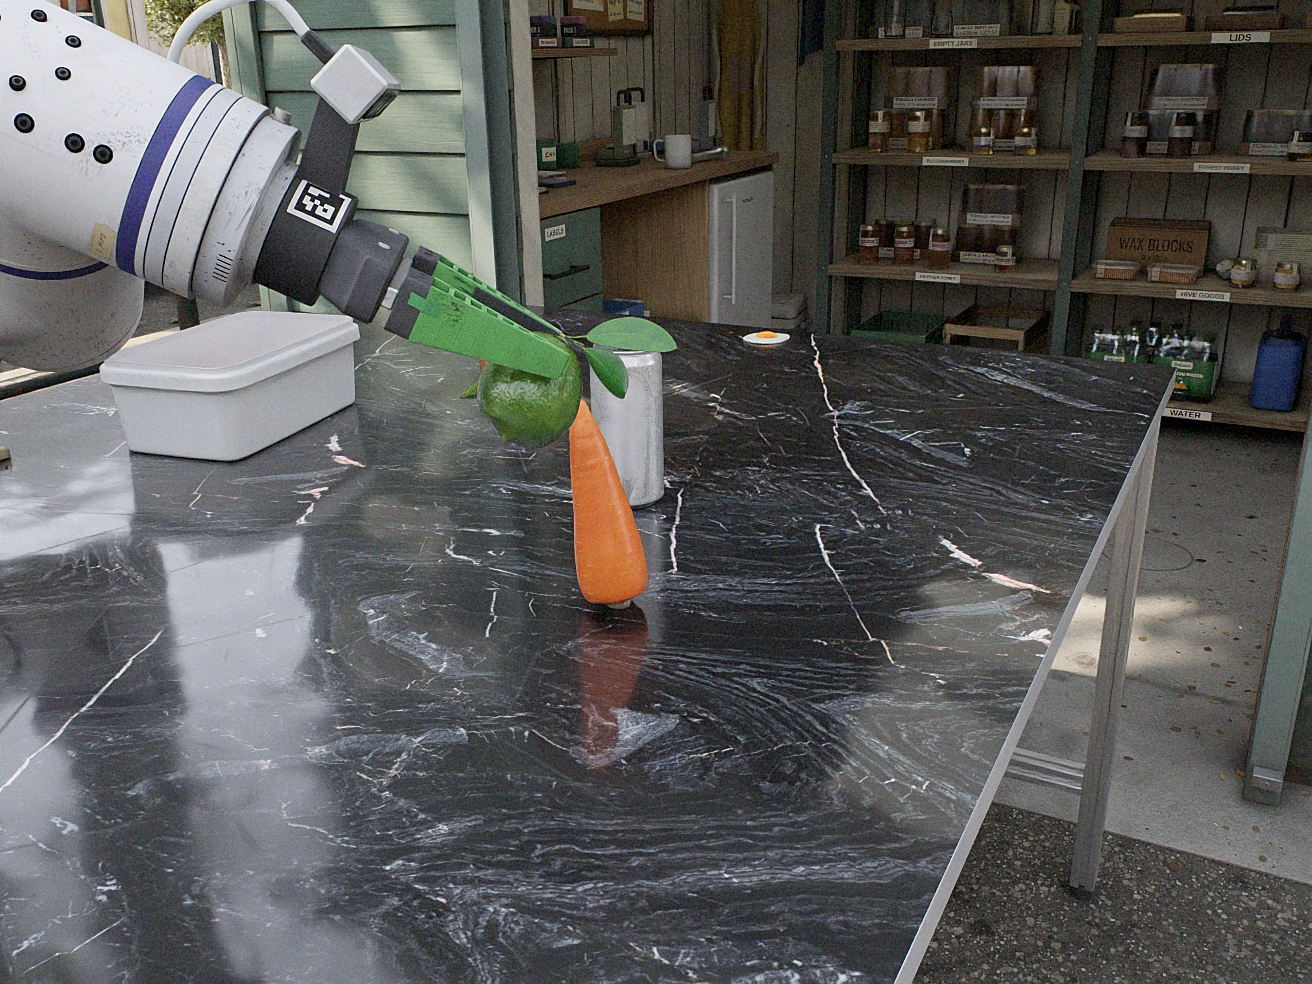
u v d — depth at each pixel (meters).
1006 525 1.042
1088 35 3.540
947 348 1.652
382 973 0.548
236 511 1.111
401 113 2.497
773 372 1.548
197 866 0.623
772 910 0.583
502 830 0.647
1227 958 1.680
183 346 1.373
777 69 4.417
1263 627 2.611
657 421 1.075
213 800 0.678
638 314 3.393
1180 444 3.801
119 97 0.514
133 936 0.574
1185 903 1.789
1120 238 3.853
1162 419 4.055
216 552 1.019
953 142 4.206
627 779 0.690
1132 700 2.333
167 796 0.683
